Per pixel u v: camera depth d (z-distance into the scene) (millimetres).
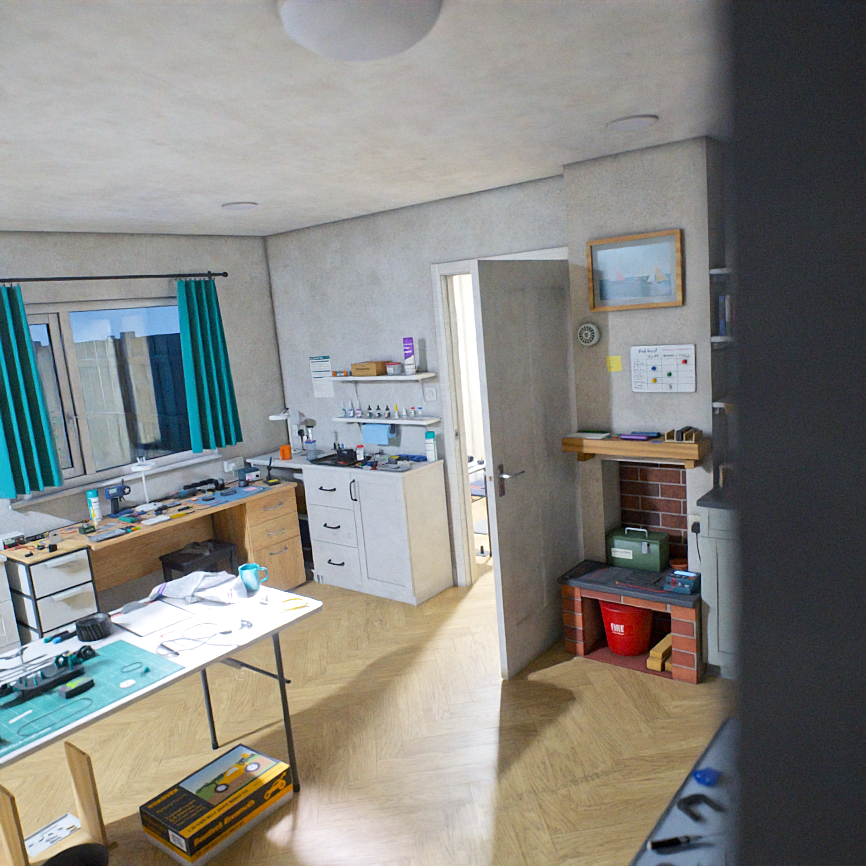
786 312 139
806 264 135
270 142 2599
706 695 3269
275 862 2483
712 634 3328
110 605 4566
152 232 4621
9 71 1687
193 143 2512
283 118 2307
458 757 2983
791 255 137
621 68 2094
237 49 1692
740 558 154
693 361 3346
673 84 2304
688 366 3364
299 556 5015
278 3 1431
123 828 2720
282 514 4882
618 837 2459
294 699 3558
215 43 1643
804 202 134
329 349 5171
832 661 146
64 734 2035
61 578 3752
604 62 2026
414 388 4750
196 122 2260
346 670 3806
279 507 4859
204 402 4890
